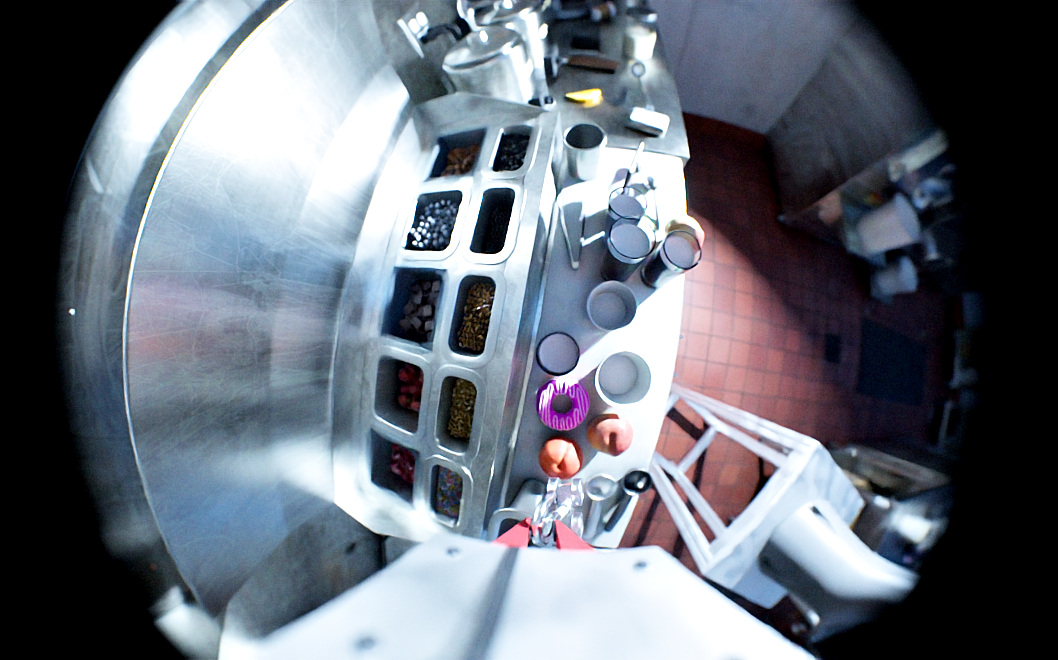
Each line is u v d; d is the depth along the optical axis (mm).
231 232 137
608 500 391
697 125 1146
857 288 782
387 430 400
